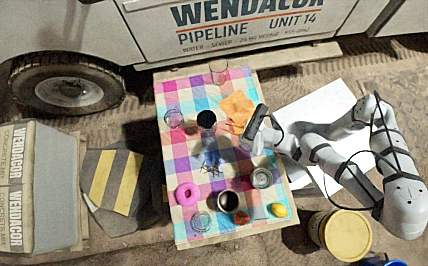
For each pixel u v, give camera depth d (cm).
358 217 132.7
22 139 126.7
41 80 133.6
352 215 133.2
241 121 104.8
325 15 131.5
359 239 128.7
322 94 107.8
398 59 209.7
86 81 153.2
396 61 208.9
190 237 91.8
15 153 124.1
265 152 102.2
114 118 193.9
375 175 175.9
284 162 155.6
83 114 191.5
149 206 152.5
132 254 153.7
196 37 129.3
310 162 68.5
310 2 119.0
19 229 110.7
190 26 120.1
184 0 103.1
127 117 194.0
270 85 201.6
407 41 216.7
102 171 150.0
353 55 210.8
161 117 107.9
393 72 205.0
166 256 149.1
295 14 126.5
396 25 147.0
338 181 56.8
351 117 79.1
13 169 121.1
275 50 165.7
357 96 197.5
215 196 96.7
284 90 200.0
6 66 214.4
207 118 93.9
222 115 107.9
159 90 112.3
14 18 86.8
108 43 118.8
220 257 141.6
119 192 145.7
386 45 214.9
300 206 170.1
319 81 202.3
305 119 104.0
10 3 79.1
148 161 151.8
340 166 56.3
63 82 148.1
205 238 91.7
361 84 200.6
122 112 195.5
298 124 103.3
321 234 136.7
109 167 150.8
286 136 73.2
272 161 100.9
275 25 132.7
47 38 103.9
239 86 112.5
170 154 102.5
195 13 112.1
